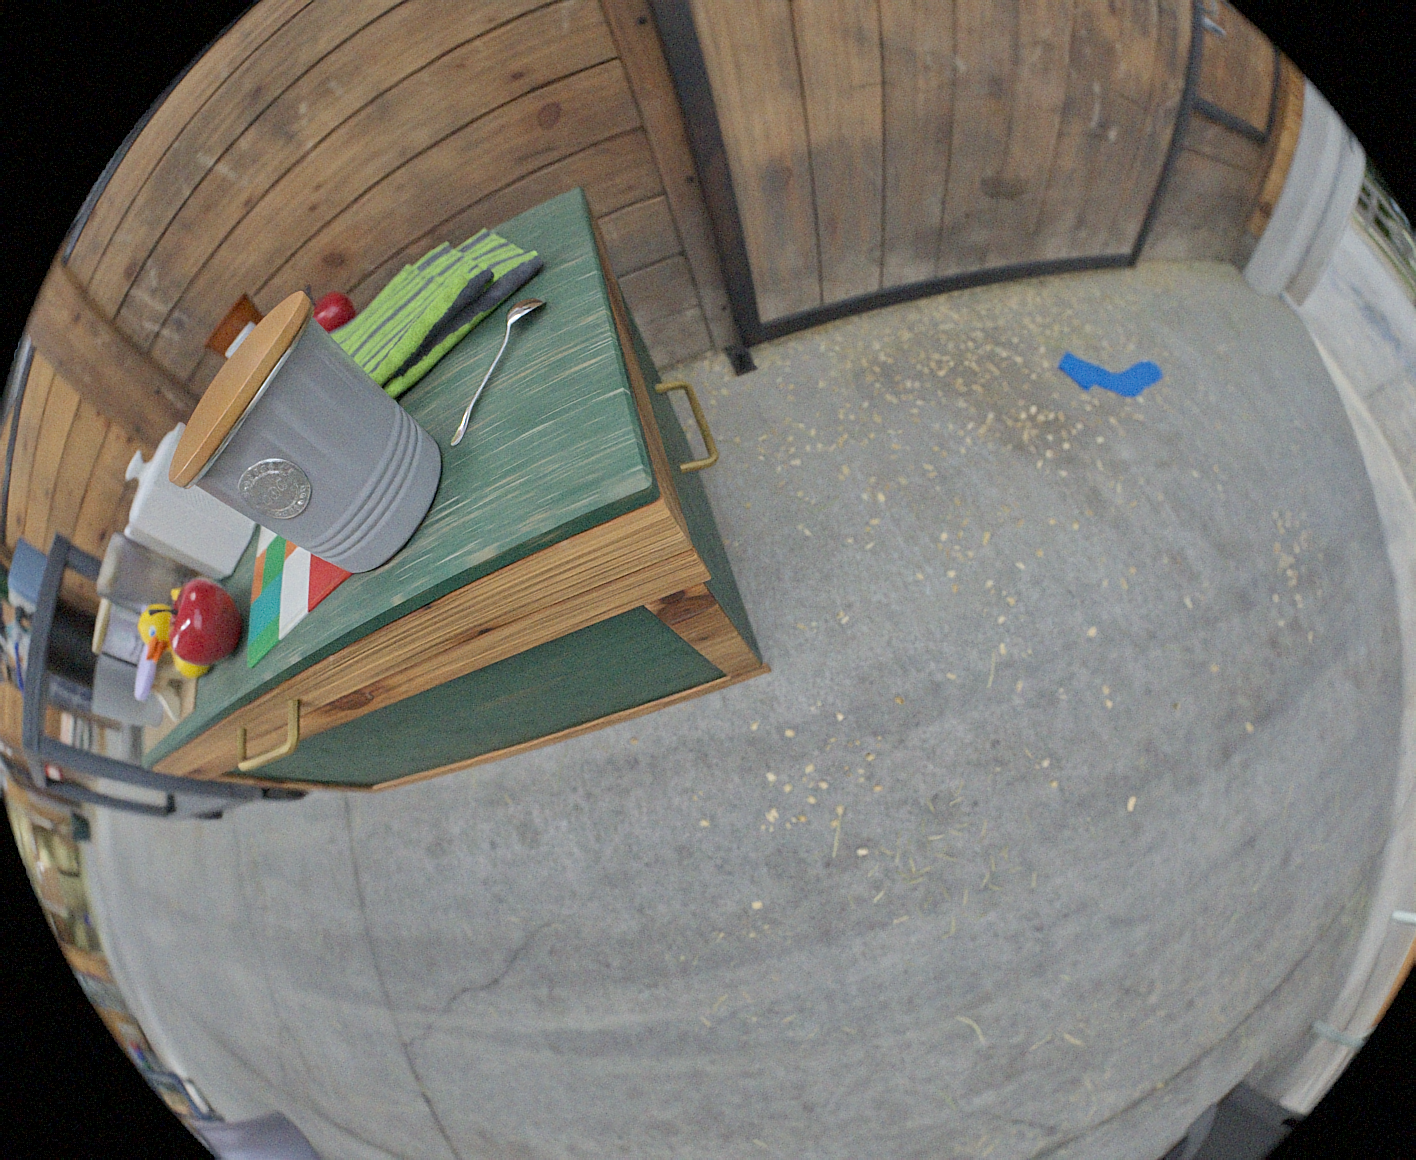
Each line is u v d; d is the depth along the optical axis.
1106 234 0.756
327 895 0.715
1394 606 0.407
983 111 0.489
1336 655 0.464
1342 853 0.319
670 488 0.275
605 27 0.336
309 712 0.314
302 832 0.785
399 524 0.224
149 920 0.784
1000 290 0.933
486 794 0.739
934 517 0.760
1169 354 0.782
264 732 0.314
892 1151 0.393
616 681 0.520
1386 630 0.408
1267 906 0.370
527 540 0.222
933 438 0.815
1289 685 0.494
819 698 0.695
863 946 0.552
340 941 0.669
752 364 0.953
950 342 0.893
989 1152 0.348
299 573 0.258
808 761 0.666
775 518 0.817
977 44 0.361
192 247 0.271
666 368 1.014
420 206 0.491
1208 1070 0.264
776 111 0.483
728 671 0.604
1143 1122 0.267
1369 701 0.393
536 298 0.288
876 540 0.766
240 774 0.430
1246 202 0.592
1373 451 0.524
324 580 0.246
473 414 0.267
